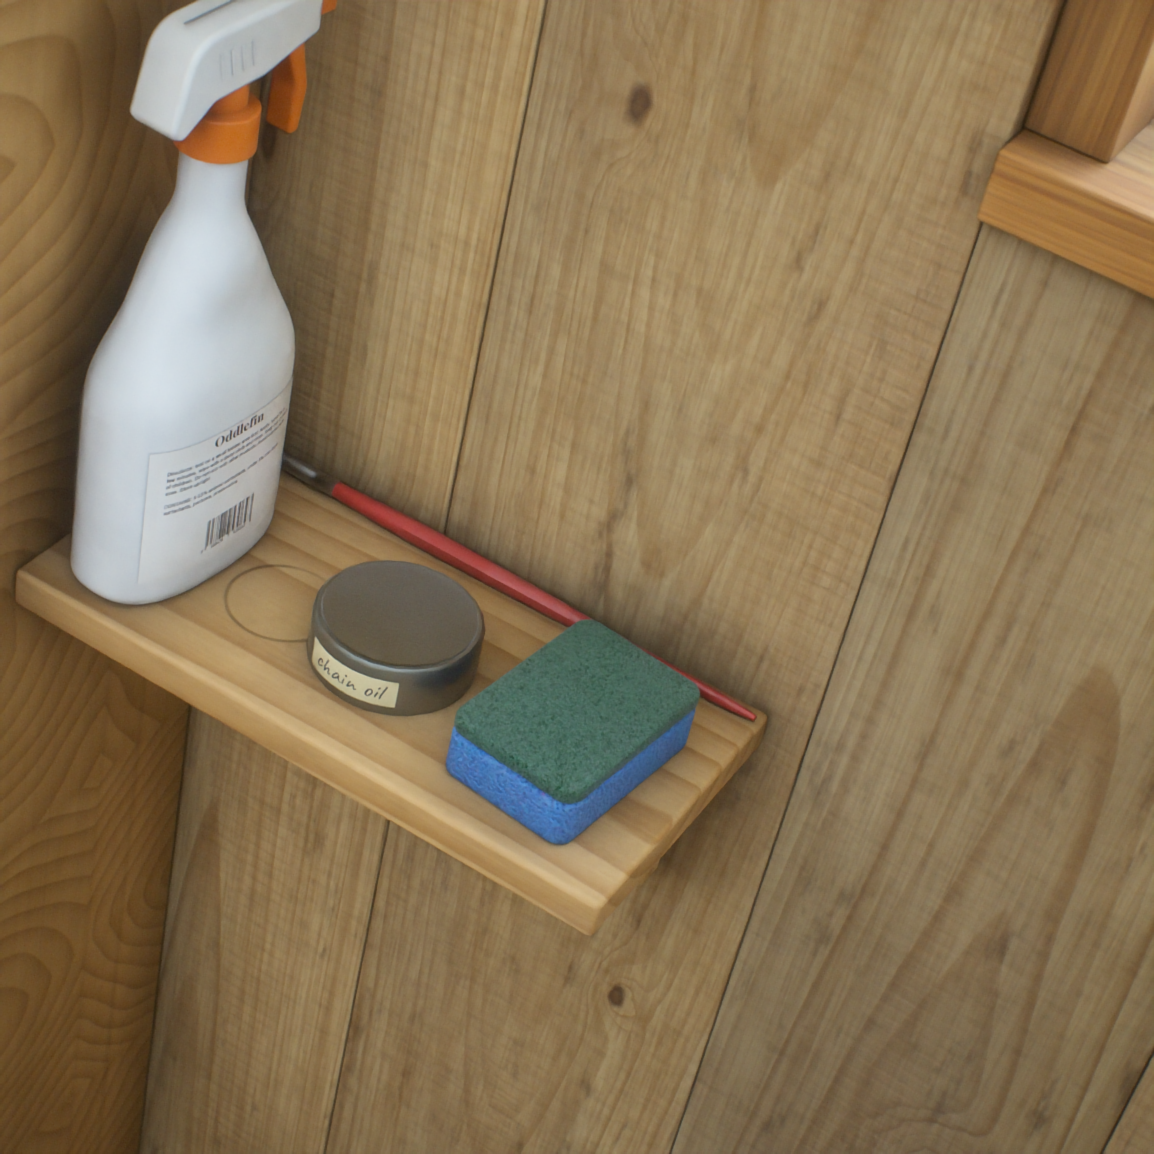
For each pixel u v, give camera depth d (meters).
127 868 1.316
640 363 1.030
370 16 1.017
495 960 1.265
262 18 0.932
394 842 1.262
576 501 1.086
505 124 1.007
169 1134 1.504
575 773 0.985
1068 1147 1.119
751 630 1.069
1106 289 0.902
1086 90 0.880
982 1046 1.116
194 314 0.986
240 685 1.035
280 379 1.047
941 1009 1.118
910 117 0.910
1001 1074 1.118
